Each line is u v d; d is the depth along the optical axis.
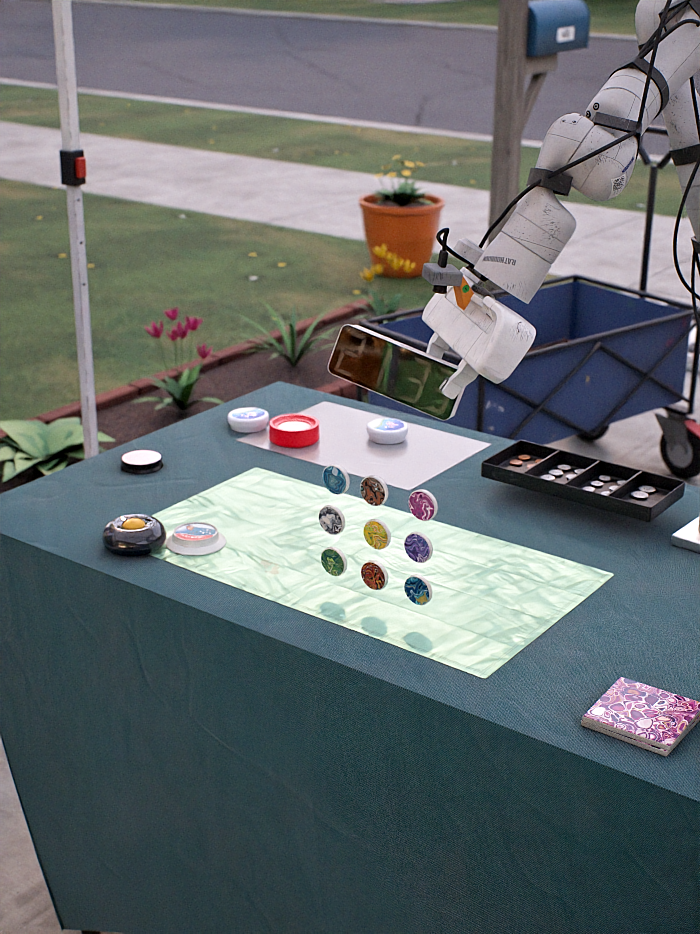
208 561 1.889
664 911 1.471
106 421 4.405
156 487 2.126
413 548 1.697
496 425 3.546
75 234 3.228
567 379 3.636
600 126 1.579
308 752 1.729
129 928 2.141
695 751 1.478
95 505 2.061
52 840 2.176
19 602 1.997
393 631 1.713
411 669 1.630
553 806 1.514
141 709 1.909
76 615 1.925
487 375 1.511
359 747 1.669
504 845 1.580
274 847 1.842
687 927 1.460
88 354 3.348
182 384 4.441
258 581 1.835
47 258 6.520
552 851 1.538
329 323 5.429
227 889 1.945
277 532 1.977
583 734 1.506
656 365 3.864
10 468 3.884
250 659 1.735
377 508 2.058
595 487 2.052
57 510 2.043
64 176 3.179
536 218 1.530
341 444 2.298
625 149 1.517
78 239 3.234
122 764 1.985
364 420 2.405
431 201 6.332
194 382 4.437
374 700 1.627
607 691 1.558
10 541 1.961
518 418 3.591
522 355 1.513
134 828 2.027
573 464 2.125
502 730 1.522
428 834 1.650
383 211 6.074
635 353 3.818
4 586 2.007
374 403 3.828
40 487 2.122
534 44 5.583
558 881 1.549
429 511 1.665
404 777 1.640
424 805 1.636
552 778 1.502
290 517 2.025
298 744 1.735
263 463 2.220
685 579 1.853
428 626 1.725
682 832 1.421
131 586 1.830
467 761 1.570
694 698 1.576
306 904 1.847
